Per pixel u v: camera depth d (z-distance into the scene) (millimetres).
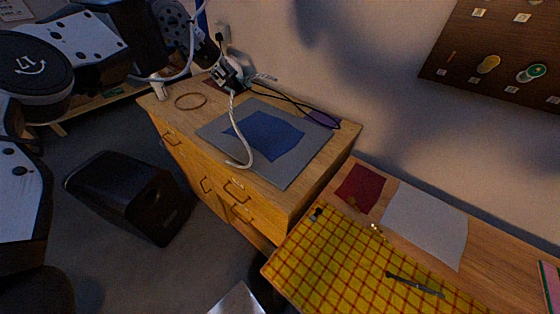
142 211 1035
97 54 205
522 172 572
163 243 1261
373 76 690
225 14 975
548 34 412
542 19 407
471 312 482
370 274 538
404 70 622
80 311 1066
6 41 160
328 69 784
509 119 529
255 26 898
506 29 443
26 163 160
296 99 961
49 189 167
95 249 1287
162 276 1181
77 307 1078
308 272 541
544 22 407
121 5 228
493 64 454
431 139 681
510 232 681
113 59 218
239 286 751
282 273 539
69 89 189
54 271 172
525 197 600
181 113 877
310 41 769
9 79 157
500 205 656
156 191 1109
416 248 587
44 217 161
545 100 463
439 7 500
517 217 643
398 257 568
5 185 150
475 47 488
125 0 229
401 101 677
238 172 645
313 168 658
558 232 595
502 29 446
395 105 696
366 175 775
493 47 469
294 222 704
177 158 1192
